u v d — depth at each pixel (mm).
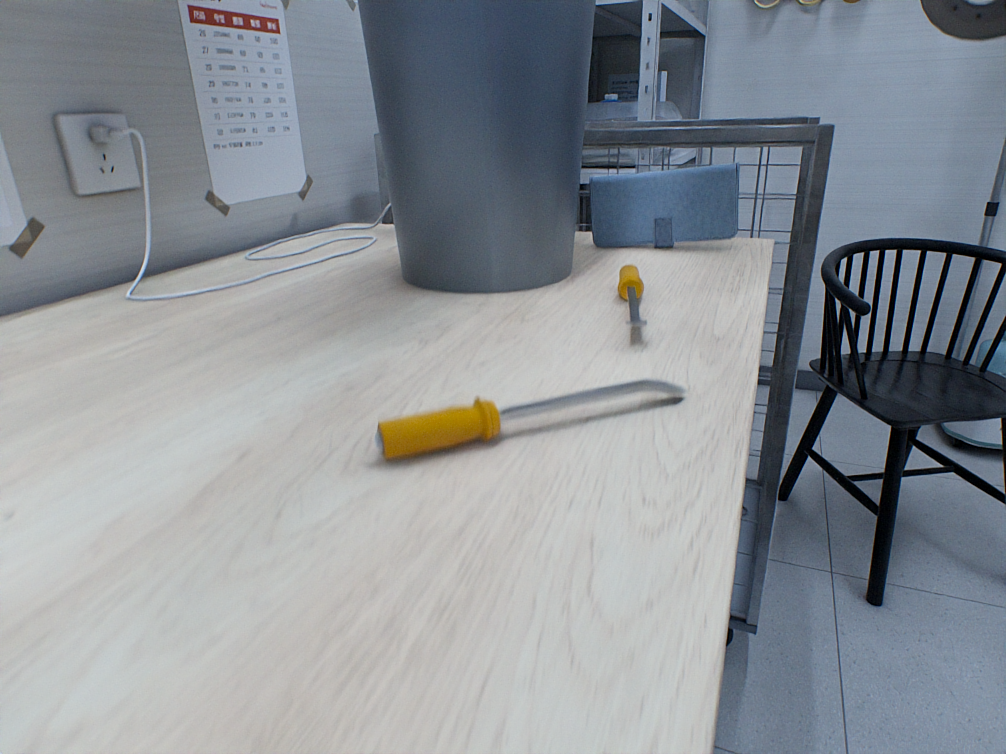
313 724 212
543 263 714
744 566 1428
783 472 2065
